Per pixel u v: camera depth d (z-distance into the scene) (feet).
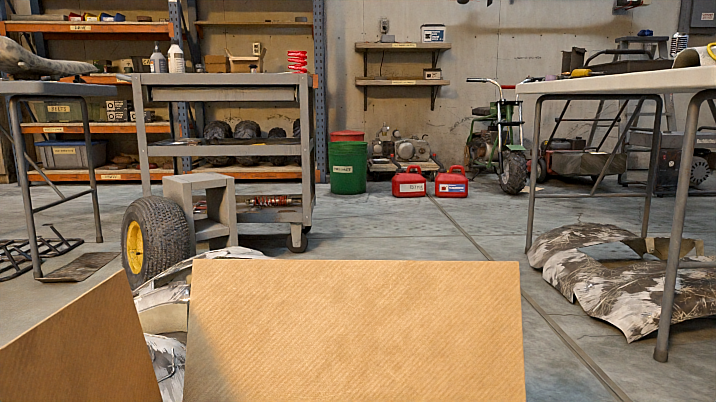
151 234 5.026
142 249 5.596
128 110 13.577
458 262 1.880
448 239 7.807
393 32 14.194
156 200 5.318
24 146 12.641
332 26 14.077
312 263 1.897
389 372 1.814
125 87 14.144
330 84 14.408
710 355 4.255
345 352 1.832
